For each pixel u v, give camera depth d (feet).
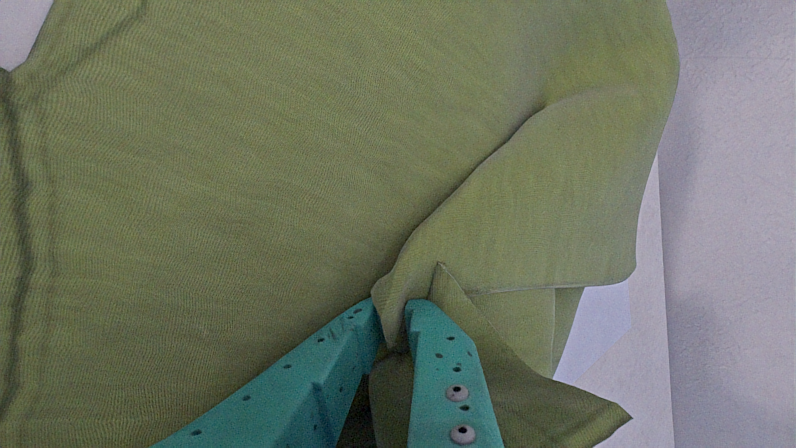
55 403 0.295
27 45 0.282
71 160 0.290
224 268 0.350
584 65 0.489
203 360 0.353
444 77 0.385
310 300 0.389
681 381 1.053
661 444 0.944
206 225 0.337
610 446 0.813
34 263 0.287
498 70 0.409
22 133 0.275
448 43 0.378
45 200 0.285
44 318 0.293
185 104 0.318
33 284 0.288
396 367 0.388
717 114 0.788
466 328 0.403
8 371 0.284
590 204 0.440
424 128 0.392
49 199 0.286
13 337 0.285
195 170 0.327
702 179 0.846
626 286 0.767
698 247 0.901
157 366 0.333
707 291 0.923
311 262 0.379
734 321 0.906
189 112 0.319
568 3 0.432
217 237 0.342
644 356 0.844
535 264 0.434
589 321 0.713
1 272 0.278
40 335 0.293
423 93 0.382
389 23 0.355
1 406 0.280
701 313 0.951
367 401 0.436
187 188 0.327
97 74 0.291
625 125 0.442
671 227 0.926
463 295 0.393
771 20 0.689
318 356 0.314
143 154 0.311
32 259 0.286
